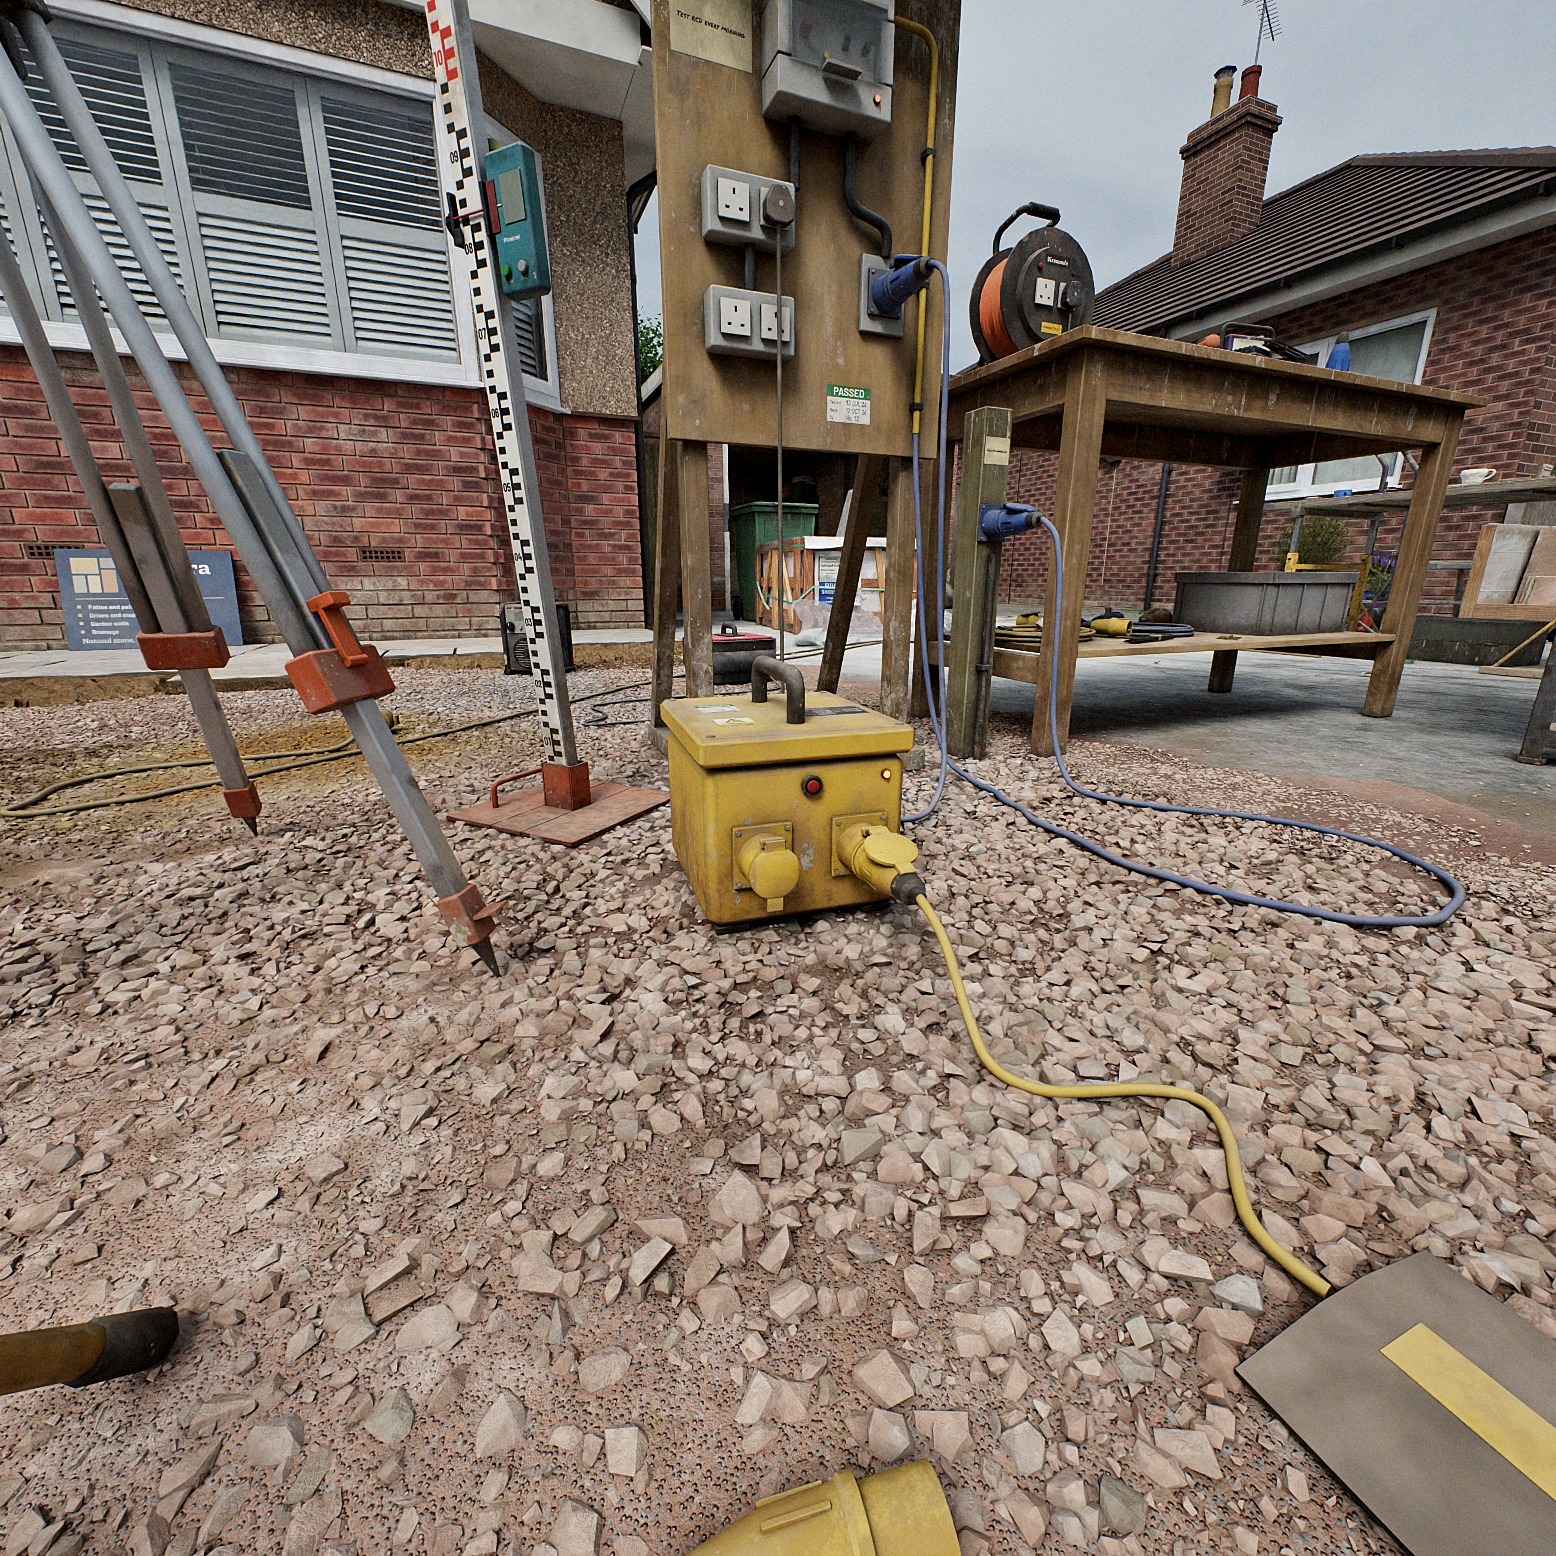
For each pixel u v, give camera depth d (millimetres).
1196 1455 326
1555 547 4791
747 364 1209
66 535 3295
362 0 3219
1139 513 8710
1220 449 2222
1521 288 5423
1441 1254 431
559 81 3765
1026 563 10574
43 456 3203
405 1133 520
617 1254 426
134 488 806
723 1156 505
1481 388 5695
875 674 2975
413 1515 308
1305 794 1321
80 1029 636
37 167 525
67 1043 621
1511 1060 593
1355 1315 376
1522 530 4824
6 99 515
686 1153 507
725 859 769
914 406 1328
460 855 1031
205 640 912
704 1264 418
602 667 3197
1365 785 1386
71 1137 511
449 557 3932
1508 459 5593
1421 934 821
